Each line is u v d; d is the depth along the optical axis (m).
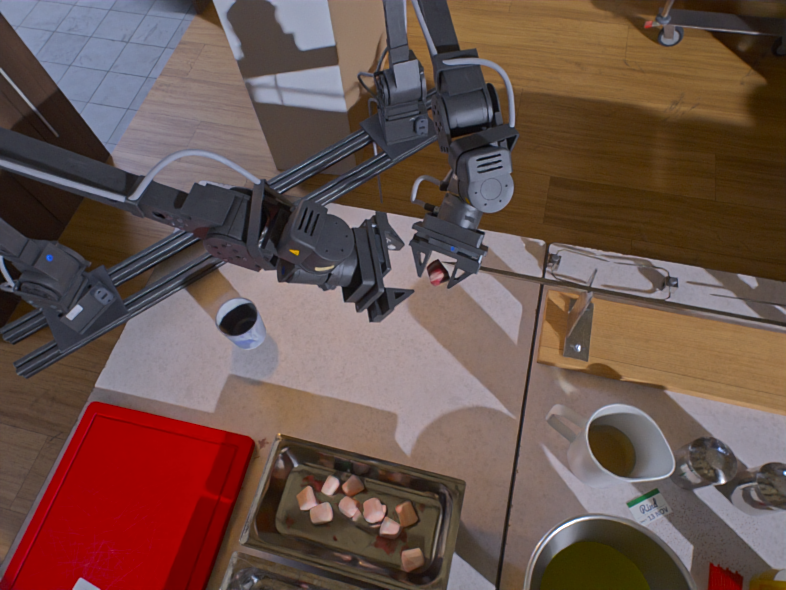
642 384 0.971
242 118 2.347
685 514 0.879
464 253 0.720
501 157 0.631
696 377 0.957
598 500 0.896
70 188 0.612
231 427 0.987
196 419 0.998
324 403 0.997
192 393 1.021
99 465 0.951
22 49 1.816
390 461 0.943
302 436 0.972
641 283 1.067
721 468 0.814
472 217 0.714
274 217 0.650
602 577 0.832
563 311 1.029
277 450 0.899
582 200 2.052
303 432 0.975
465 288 1.085
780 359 0.963
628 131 2.187
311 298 1.096
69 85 2.501
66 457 0.961
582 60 2.380
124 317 1.065
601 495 0.899
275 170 2.207
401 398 0.992
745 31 2.207
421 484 0.889
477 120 0.677
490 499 0.906
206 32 2.613
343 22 1.692
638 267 1.083
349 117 1.912
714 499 0.887
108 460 0.954
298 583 0.845
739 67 2.304
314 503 0.892
